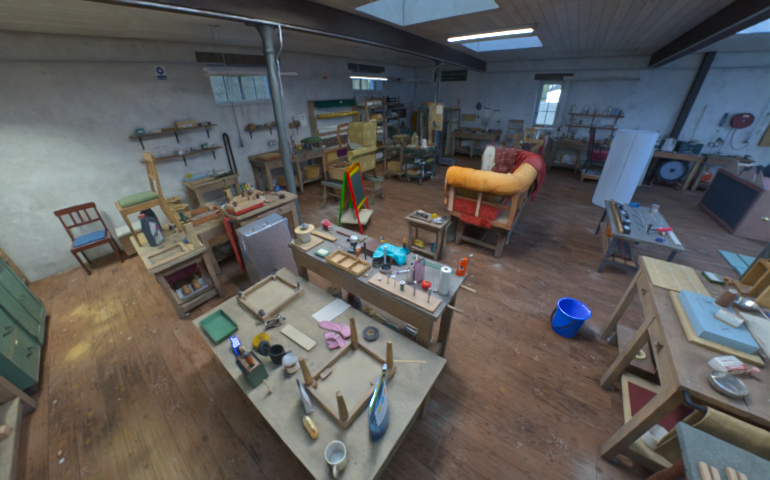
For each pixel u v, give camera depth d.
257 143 5.139
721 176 4.104
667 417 1.297
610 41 4.251
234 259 3.392
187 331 2.280
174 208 3.916
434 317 1.285
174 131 3.712
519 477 1.276
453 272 1.589
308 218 4.495
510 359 1.947
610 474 1.240
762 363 0.914
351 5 2.803
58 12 2.110
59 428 1.487
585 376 1.762
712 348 1.010
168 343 2.152
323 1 2.636
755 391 0.841
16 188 2.679
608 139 5.998
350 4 2.771
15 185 2.667
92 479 1.261
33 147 2.708
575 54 5.644
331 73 6.072
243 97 4.876
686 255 3.058
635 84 5.518
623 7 2.666
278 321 1.570
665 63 4.607
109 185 3.415
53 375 1.829
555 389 1.699
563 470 1.282
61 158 2.934
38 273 3.012
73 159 3.030
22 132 2.604
